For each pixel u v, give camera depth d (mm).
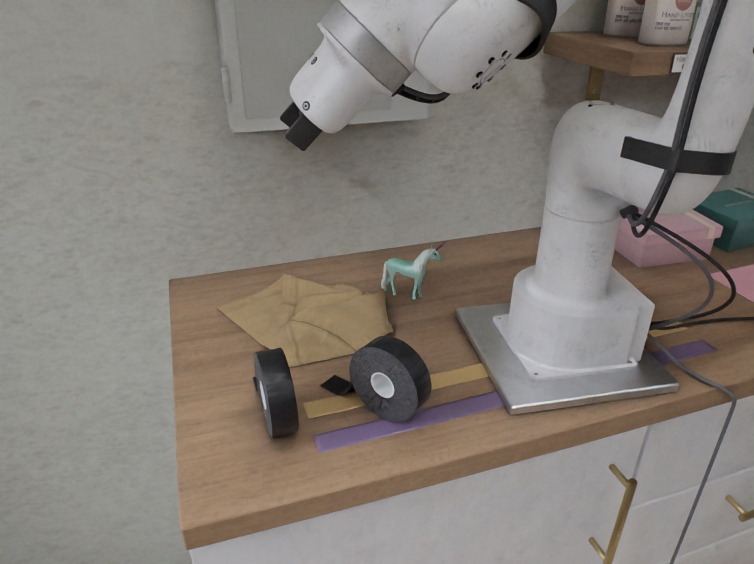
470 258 926
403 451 567
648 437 674
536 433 591
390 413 597
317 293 803
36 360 849
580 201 585
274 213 866
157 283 856
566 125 575
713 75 439
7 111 693
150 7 693
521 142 949
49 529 995
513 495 636
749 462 783
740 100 451
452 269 893
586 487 676
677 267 909
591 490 683
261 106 723
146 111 745
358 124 846
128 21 693
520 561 704
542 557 717
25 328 822
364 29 417
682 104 449
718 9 416
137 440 970
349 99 439
